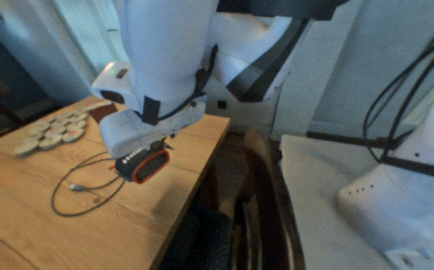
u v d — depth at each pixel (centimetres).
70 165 47.6
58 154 51.6
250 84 17.9
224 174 129.5
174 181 41.6
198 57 16.3
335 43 96.0
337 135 160.3
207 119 63.7
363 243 29.5
